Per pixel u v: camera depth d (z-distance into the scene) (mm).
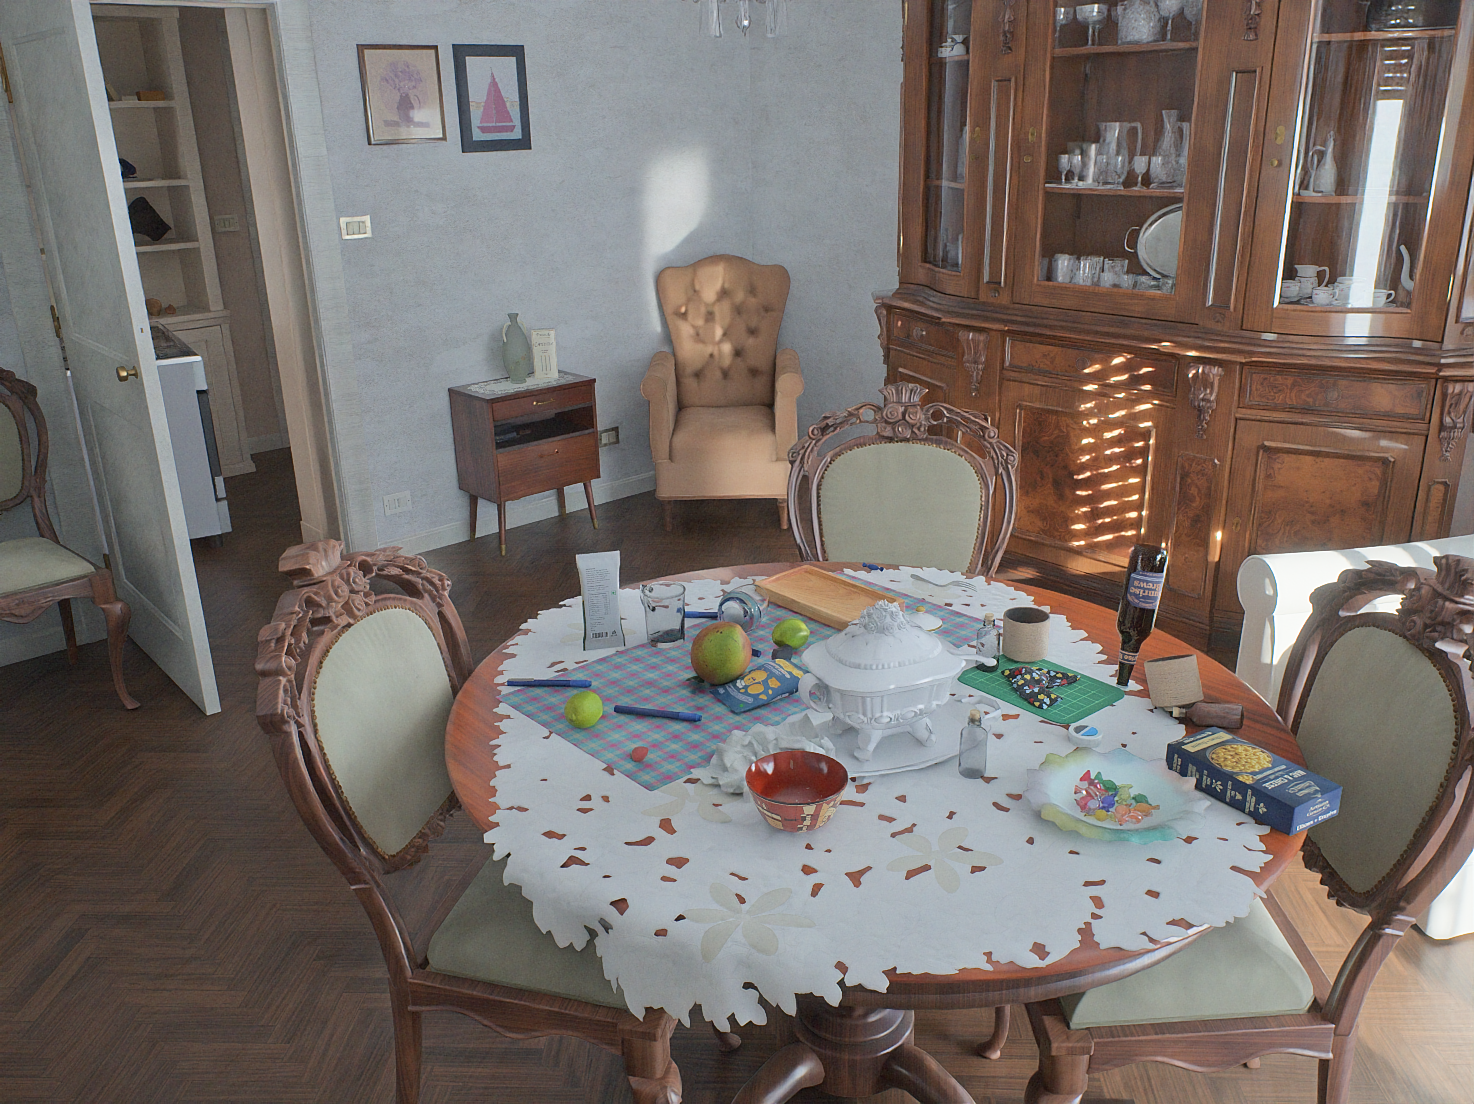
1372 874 1762
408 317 4822
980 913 1495
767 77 5588
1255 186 3613
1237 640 3985
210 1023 2478
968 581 2524
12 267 3865
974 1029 2412
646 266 5535
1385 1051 2332
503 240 5021
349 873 1850
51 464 4076
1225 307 3758
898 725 1829
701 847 1642
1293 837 1635
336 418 4711
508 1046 2398
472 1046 2400
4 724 3730
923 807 1722
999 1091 2260
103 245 3383
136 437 3615
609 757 1873
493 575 4829
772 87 5580
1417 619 1780
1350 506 3710
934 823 1683
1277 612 3090
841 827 1679
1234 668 3897
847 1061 2147
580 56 5055
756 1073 2138
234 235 6332
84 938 2745
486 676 2156
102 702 3855
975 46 4211
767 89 5606
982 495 2912
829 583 2488
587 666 2180
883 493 2938
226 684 3957
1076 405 4194
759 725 1880
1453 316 3466
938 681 1798
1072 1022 1778
